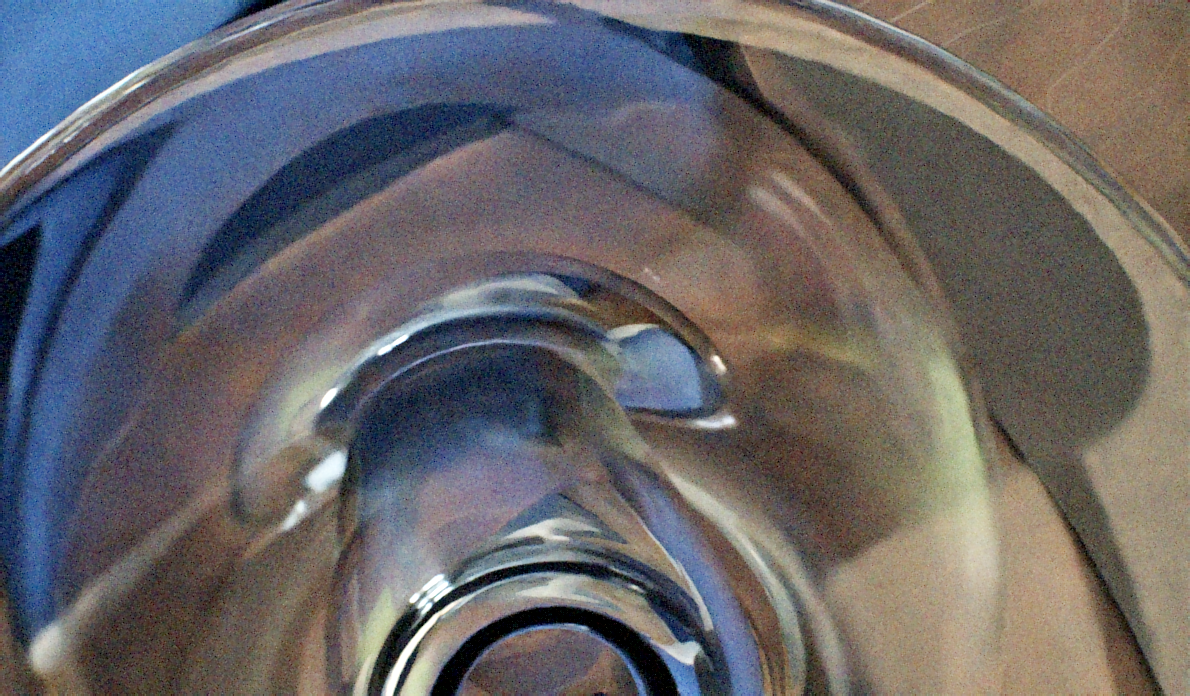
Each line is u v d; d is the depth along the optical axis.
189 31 0.498
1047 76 0.456
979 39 0.457
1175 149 0.455
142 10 0.466
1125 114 0.456
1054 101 0.456
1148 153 0.455
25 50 0.437
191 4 0.485
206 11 0.496
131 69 0.491
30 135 0.479
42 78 0.456
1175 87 0.455
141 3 0.462
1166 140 0.455
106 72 0.481
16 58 0.437
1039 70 0.456
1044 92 0.456
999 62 0.457
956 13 0.457
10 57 0.434
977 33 0.457
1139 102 0.455
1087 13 0.456
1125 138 0.456
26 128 0.473
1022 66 0.457
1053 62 0.456
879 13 0.458
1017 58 0.457
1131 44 0.456
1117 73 0.456
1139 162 0.455
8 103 0.454
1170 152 0.455
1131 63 0.456
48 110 0.474
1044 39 0.456
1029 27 0.457
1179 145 0.455
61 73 0.461
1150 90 0.455
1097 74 0.456
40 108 0.469
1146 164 0.455
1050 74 0.456
